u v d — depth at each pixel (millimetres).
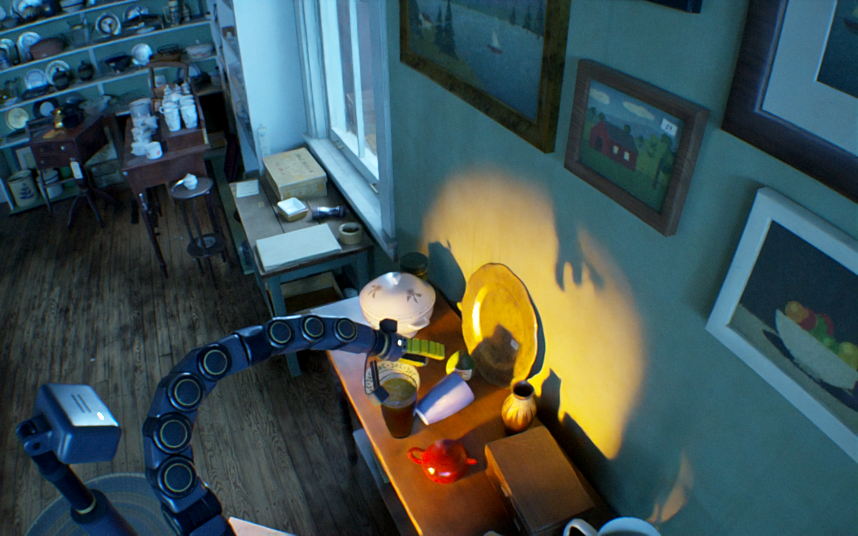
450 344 1465
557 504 979
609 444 1043
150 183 2626
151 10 3667
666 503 907
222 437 2119
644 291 841
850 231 489
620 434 999
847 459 540
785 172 548
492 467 1088
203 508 627
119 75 3633
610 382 991
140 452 2037
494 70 1039
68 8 3161
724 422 736
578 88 799
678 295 771
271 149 2829
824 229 493
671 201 691
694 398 787
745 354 632
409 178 1665
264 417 2209
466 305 1416
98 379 2354
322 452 2073
